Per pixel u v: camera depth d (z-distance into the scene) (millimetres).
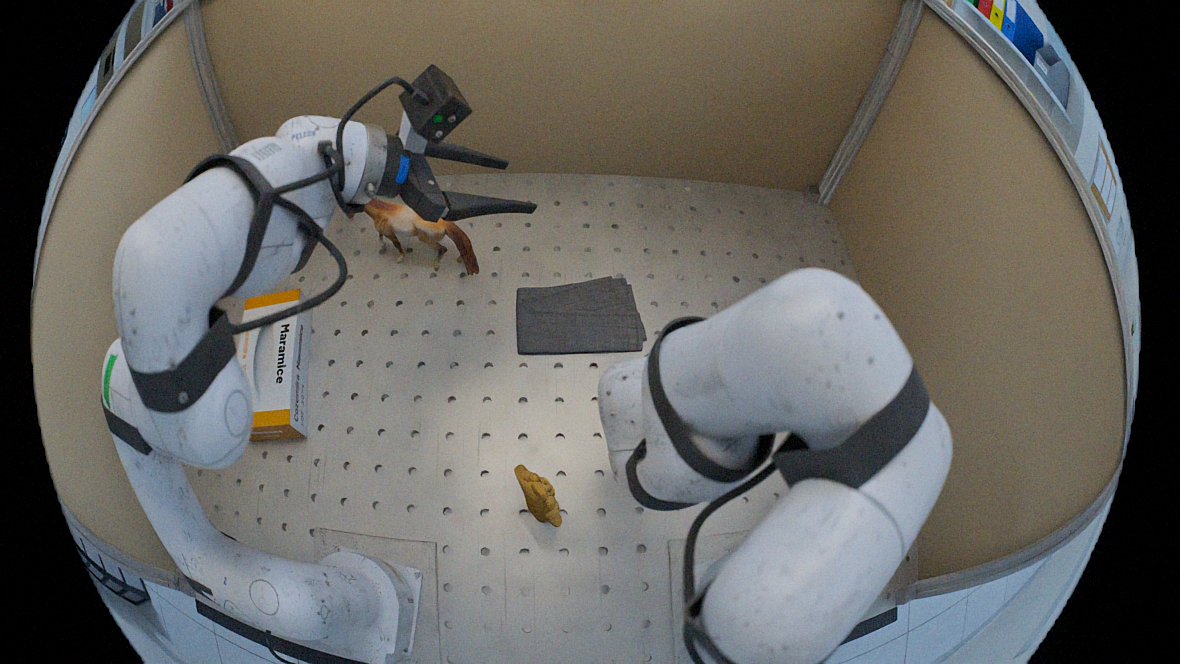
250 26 489
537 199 863
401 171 406
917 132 601
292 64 593
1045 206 328
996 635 807
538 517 570
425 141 409
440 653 484
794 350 200
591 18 610
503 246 804
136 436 184
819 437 210
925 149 589
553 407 674
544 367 703
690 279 801
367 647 412
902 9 500
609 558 576
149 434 183
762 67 679
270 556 302
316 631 282
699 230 864
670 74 704
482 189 867
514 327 731
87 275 303
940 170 561
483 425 652
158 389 165
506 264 786
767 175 906
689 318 357
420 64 656
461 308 740
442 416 653
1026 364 393
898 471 182
